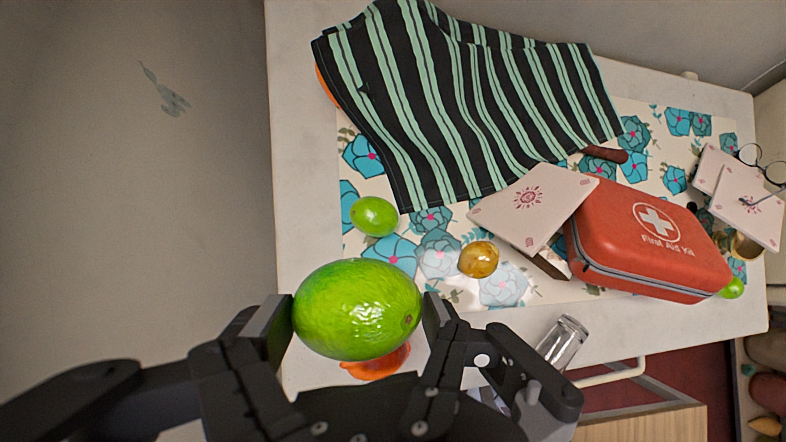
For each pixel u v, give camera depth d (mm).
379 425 64
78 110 211
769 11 504
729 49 588
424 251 380
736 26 532
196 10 318
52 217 194
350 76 298
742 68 647
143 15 261
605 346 475
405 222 373
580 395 90
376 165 364
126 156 241
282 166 331
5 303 172
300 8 342
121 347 230
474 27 415
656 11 491
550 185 371
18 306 177
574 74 465
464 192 391
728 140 593
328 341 106
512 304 420
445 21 374
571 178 365
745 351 1673
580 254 325
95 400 55
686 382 1645
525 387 98
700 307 553
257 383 61
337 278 110
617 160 476
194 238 300
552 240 446
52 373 190
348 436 60
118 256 231
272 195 434
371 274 116
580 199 339
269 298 104
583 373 1414
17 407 50
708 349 1714
